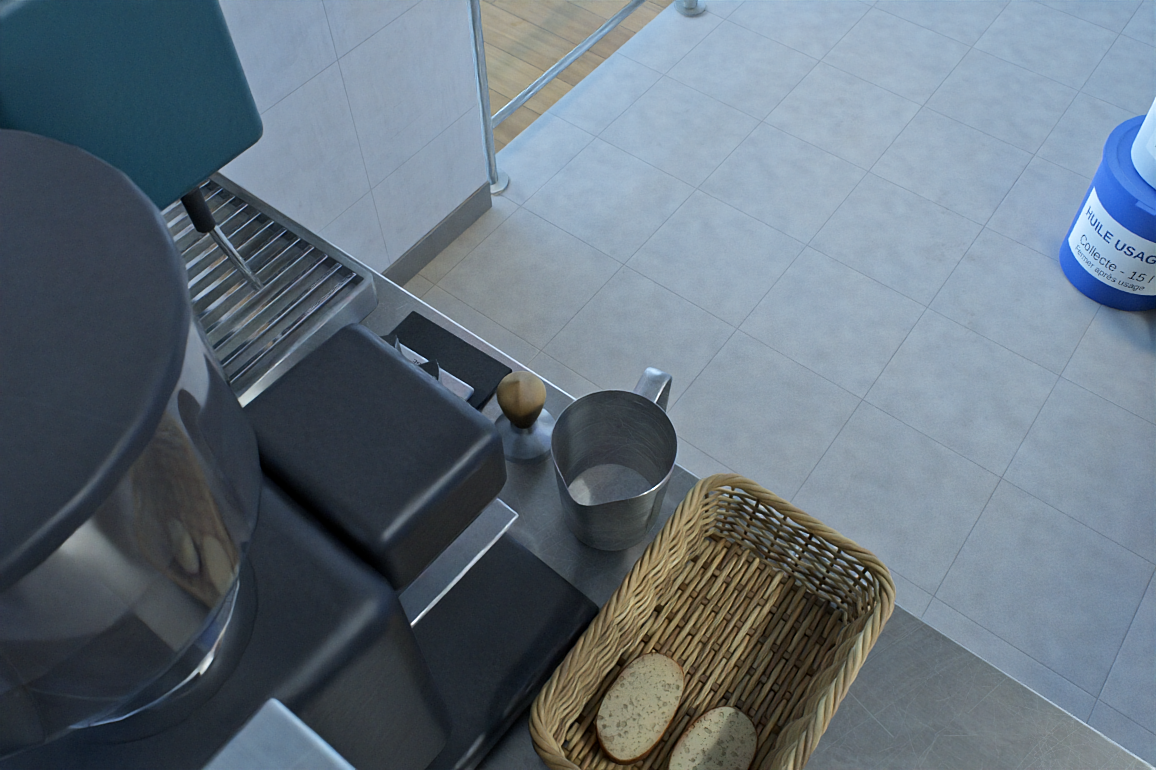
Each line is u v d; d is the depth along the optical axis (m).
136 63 0.532
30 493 0.229
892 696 0.704
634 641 0.720
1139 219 1.850
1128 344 2.002
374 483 0.466
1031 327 2.027
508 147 2.336
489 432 0.485
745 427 1.886
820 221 2.199
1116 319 2.040
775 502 0.708
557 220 2.199
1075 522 1.772
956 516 1.778
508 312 2.048
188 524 0.294
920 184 2.267
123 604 0.280
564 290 2.082
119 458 0.239
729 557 0.759
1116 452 1.856
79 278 0.265
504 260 2.131
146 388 0.248
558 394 0.854
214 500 0.307
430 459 0.474
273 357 0.813
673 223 2.195
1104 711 1.579
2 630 0.270
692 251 2.147
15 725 0.285
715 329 2.023
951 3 2.667
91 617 0.276
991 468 1.835
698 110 2.413
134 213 0.282
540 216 2.206
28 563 0.225
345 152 1.720
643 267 2.120
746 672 0.708
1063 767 0.677
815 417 1.900
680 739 0.666
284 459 0.475
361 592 0.437
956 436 1.876
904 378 1.953
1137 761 0.679
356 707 0.463
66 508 0.229
